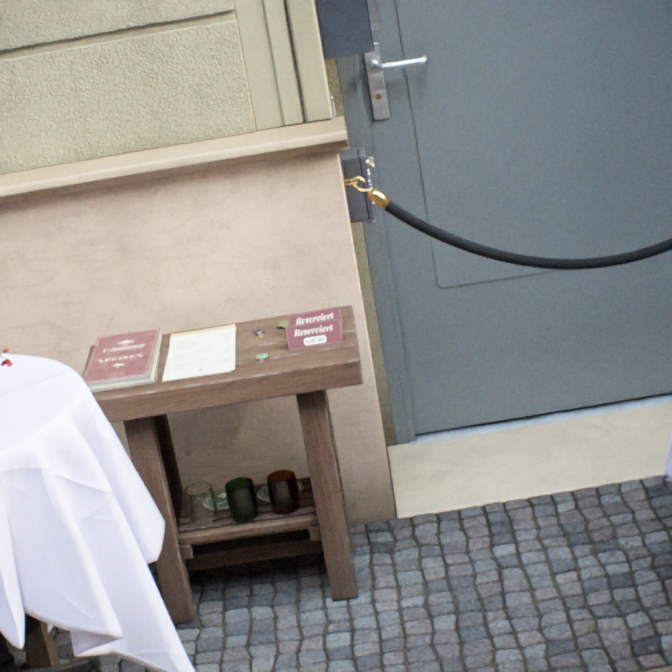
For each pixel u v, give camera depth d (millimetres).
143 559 3192
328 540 3728
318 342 3662
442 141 4300
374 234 4354
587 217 4369
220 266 3926
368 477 4103
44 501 3053
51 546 3078
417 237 4384
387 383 4487
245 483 4104
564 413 4544
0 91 3814
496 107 4273
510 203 4355
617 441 4330
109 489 3150
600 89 4260
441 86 4254
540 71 4244
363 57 4231
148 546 3323
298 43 3790
